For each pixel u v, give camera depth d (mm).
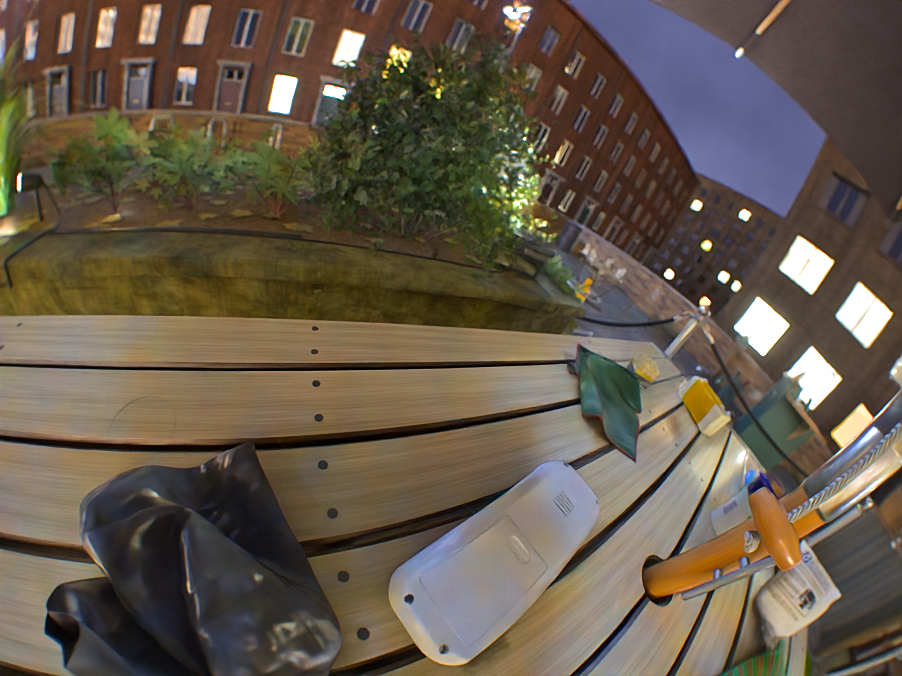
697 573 151
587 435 338
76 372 110
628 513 268
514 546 164
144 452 119
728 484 379
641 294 5886
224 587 71
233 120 2862
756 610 164
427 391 293
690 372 3782
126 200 453
